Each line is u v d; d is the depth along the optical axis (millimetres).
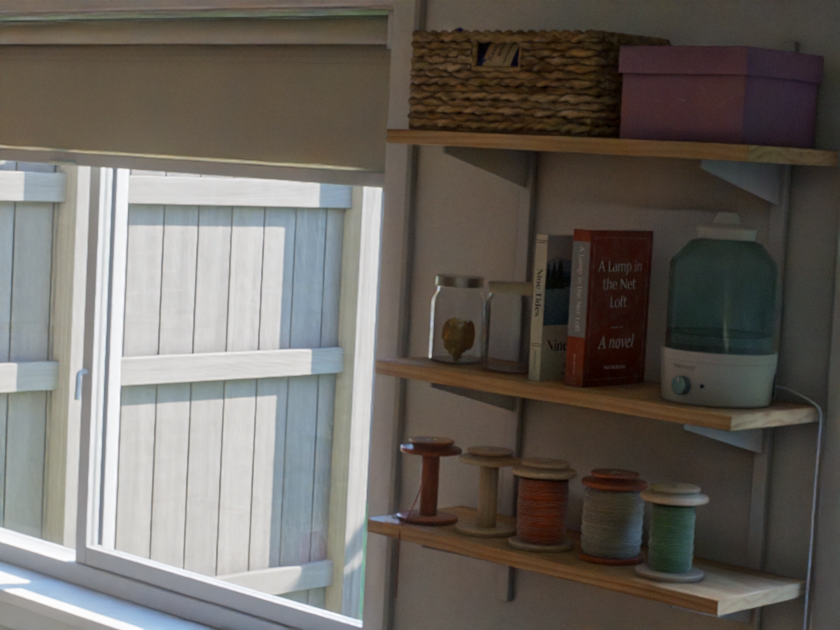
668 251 2768
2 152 3946
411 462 3122
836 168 2578
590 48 2605
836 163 2557
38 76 3871
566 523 2739
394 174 3115
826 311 2593
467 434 3038
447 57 2777
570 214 2889
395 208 3114
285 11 3326
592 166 2859
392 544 3143
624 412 2556
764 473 2651
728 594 2497
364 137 3249
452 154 2811
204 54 3527
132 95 3668
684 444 2756
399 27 3105
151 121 3631
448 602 3073
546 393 2646
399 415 3127
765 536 2663
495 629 3007
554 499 2708
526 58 2670
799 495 2627
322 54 3317
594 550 2647
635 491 2646
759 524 2658
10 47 3942
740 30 2677
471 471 3034
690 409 2484
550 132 2653
